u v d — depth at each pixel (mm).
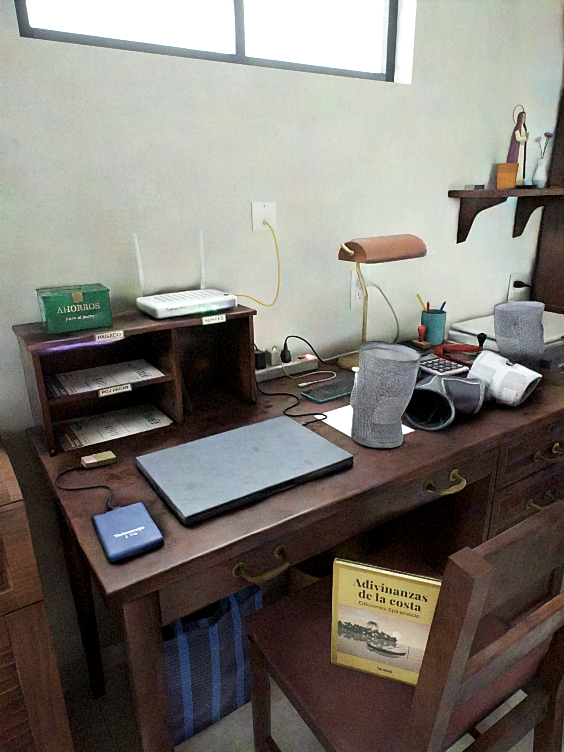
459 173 1681
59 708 962
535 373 1226
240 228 1311
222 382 1351
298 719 1310
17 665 893
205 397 1285
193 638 1166
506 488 1193
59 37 1053
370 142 1457
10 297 1072
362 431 1028
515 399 1157
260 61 1291
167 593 745
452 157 1645
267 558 836
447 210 1697
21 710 932
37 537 1242
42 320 1034
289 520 810
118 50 1058
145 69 1094
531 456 1232
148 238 1192
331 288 1523
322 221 1441
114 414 1191
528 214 1850
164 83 1122
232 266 1328
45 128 1025
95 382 1070
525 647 729
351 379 1389
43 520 1238
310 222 1421
